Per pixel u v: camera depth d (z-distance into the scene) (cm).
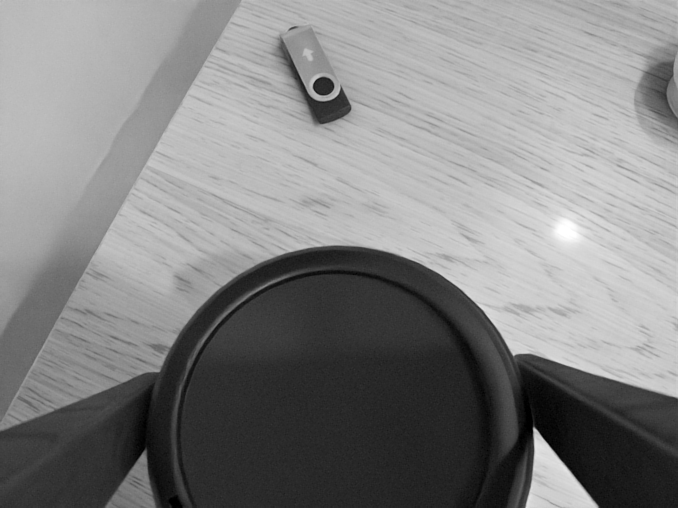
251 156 25.8
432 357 7.8
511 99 26.5
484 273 24.4
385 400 7.6
